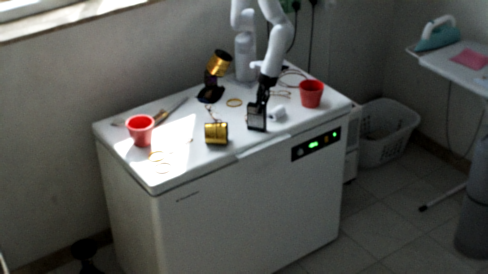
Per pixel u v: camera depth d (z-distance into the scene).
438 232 3.437
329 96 2.940
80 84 2.883
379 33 3.879
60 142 2.966
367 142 3.697
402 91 4.022
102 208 3.293
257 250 3.032
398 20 3.841
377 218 3.535
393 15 3.860
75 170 3.087
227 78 3.058
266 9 2.508
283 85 3.012
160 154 2.616
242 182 2.747
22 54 2.663
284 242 3.125
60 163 3.020
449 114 3.771
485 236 3.185
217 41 3.209
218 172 2.635
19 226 3.056
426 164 3.907
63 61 2.783
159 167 2.547
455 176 3.809
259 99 2.628
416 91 3.924
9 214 2.992
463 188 3.709
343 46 3.752
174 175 2.508
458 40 3.337
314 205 3.122
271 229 3.017
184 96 2.968
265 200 2.891
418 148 4.038
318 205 3.141
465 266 3.239
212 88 2.927
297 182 2.962
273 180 2.858
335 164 3.063
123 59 2.949
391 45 3.961
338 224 3.322
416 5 3.687
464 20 3.451
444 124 3.831
